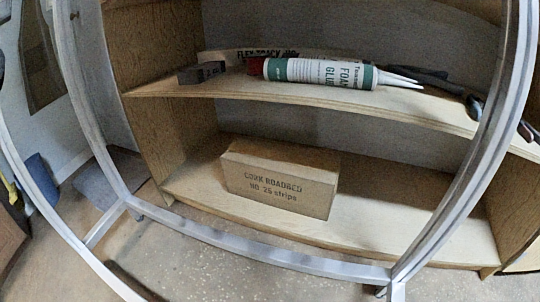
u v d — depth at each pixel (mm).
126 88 505
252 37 710
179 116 764
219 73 493
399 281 390
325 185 500
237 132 1019
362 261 579
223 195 678
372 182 699
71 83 358
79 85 387
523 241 265
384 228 539
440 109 295
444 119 260
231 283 542
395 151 770
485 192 541
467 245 432
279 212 614
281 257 475
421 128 671
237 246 502
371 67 323
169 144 743
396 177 712
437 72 443
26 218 601
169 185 721
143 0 405
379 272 417
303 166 547
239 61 576
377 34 551
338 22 576
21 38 329
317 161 562
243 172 593
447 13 398
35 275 373
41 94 650
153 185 899
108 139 1243
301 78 367
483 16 302
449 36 441
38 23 419
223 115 988
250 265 593
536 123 265
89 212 733
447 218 243
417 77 416
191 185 720
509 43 101
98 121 1144
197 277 552
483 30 356
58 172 877
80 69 896
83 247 443
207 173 774
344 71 334
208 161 837
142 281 515
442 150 676
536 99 252
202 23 726
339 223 569
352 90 350
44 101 685
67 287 408
